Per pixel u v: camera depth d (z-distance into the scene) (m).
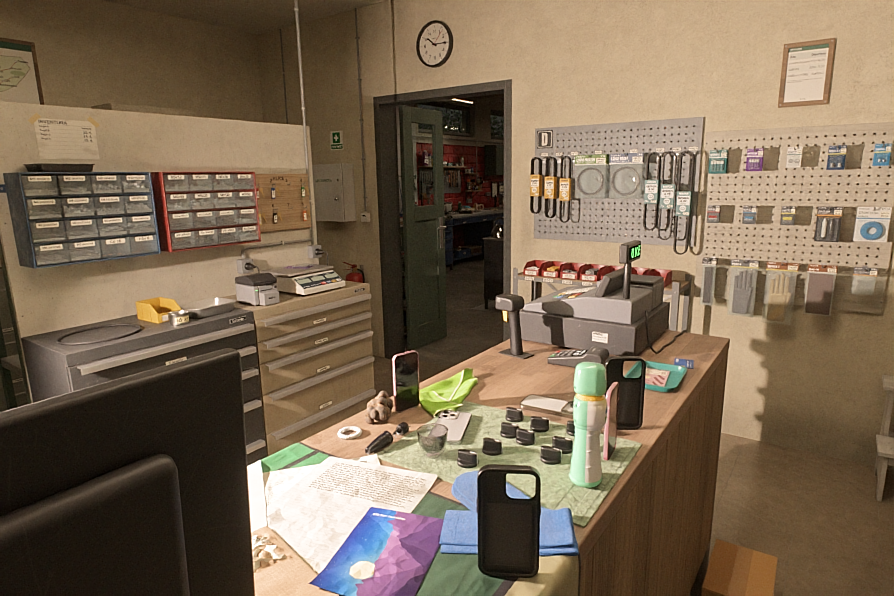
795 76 2.733
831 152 2.602
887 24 2.509
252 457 2.564
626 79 3.199
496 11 3.578
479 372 1.646
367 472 1.092
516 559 0.802
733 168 2.951
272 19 4.464
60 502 0.343
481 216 9.495
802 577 2.080
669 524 1.430
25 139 2.057
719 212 2.925
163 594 0.406
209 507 0.454
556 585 0.791
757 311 3.032
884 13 2.507
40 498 0.349
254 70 4.939
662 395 1.450
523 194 3.710
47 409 0.344
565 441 1.151
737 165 2.938
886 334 2.722
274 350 2.600
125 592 0.381
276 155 2.964
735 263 2.920
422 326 4.960
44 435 0.344
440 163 4.924
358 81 4.315
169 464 0.395
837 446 2.932
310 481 1.063
